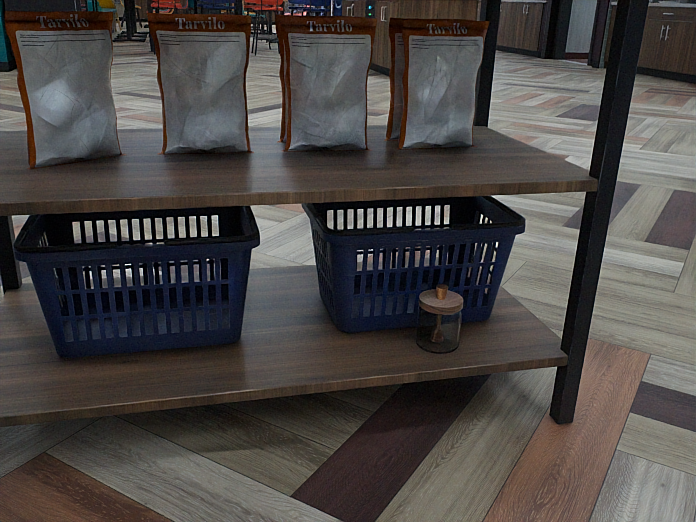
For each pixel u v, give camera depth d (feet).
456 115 4.557
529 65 31.064
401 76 4.706
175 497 3.798
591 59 31.753
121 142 4.523
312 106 4.280
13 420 3.606
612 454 4.281
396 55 4.673
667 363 5.398
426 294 4.394
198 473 3.993
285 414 4.583
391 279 5.334
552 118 16.823
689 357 5.502
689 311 6.338
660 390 5.014
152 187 3.506
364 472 4.046
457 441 4.359
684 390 5.024
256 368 4.121
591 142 14.024
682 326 6.034
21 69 3.630
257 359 4.223
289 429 4.426
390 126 4.866
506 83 23.833
